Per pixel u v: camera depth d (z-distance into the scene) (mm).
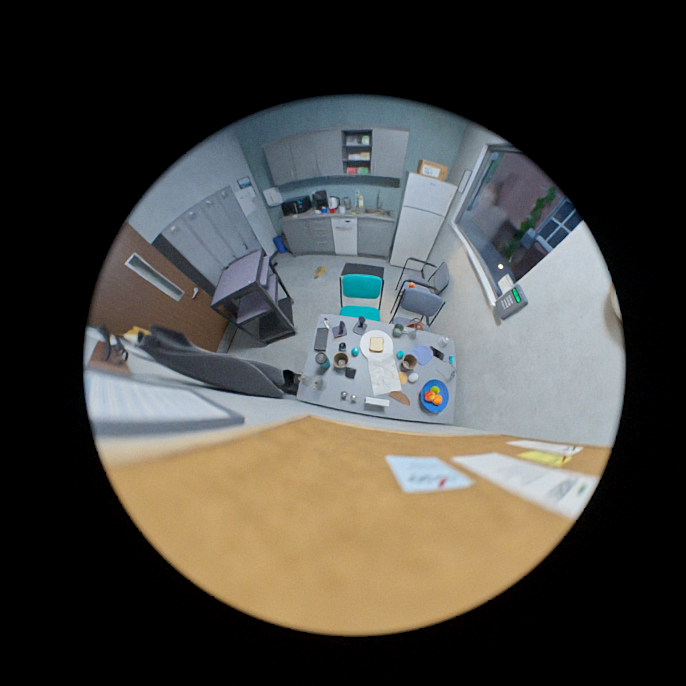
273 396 752
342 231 1784
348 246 2076
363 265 2274
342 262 2315
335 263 2311
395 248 1879
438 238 1455
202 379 340
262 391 613
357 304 2015
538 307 336
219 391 412
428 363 995
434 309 1207
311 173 930
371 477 132
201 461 64
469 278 915
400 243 1763
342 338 1055
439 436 406
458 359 1074
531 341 395
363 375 977
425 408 907
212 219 688
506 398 524
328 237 1928
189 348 276
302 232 1827
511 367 520
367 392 946
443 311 1422
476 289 838
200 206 467
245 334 1925
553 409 242
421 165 637
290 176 932
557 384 243
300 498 77
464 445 284
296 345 1847
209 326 1389
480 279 775
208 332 1395
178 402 138
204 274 953
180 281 774
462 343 1037
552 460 84
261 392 613
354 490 103
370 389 951
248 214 1244
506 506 50
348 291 1306
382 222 1535
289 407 604
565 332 209
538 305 334
